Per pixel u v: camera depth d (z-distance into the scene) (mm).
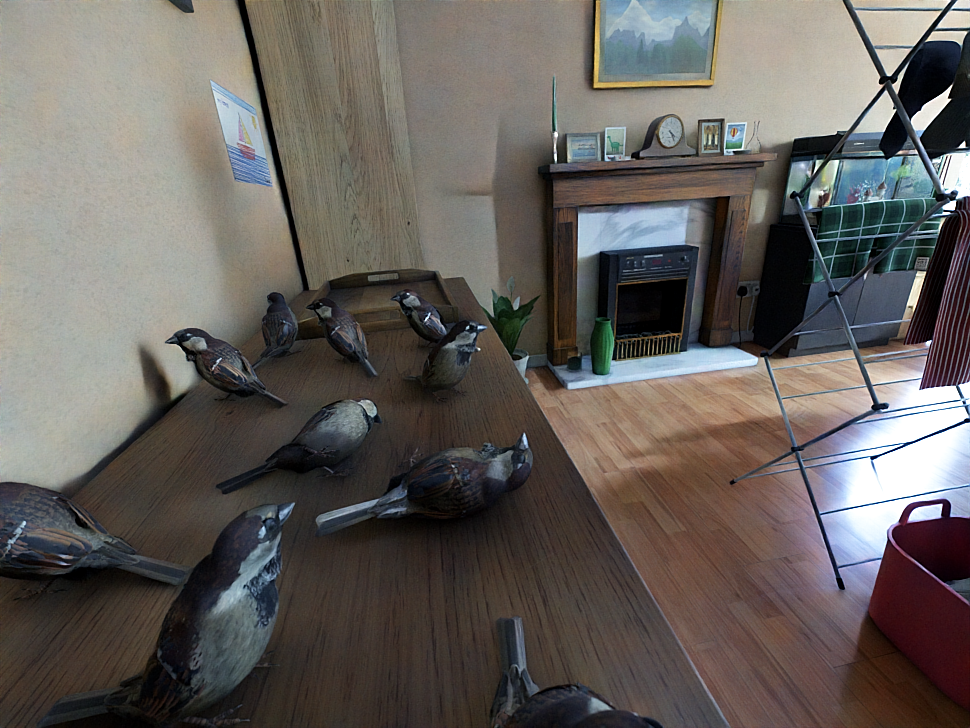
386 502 304
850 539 1232
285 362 681
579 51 1986
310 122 1123
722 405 1985
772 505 1374
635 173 2088
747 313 2665
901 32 2215
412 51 1872
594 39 1964
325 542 321
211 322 716
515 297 2360
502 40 1917
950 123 960
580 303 2418
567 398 2132
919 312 915
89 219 476
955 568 1021
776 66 2166
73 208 455
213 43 855
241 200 901
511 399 521
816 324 2351
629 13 1953
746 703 865
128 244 534
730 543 1241
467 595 273
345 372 629
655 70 2057
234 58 956
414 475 317
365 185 1199
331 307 645
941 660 855
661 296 2477
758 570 1152
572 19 1935
